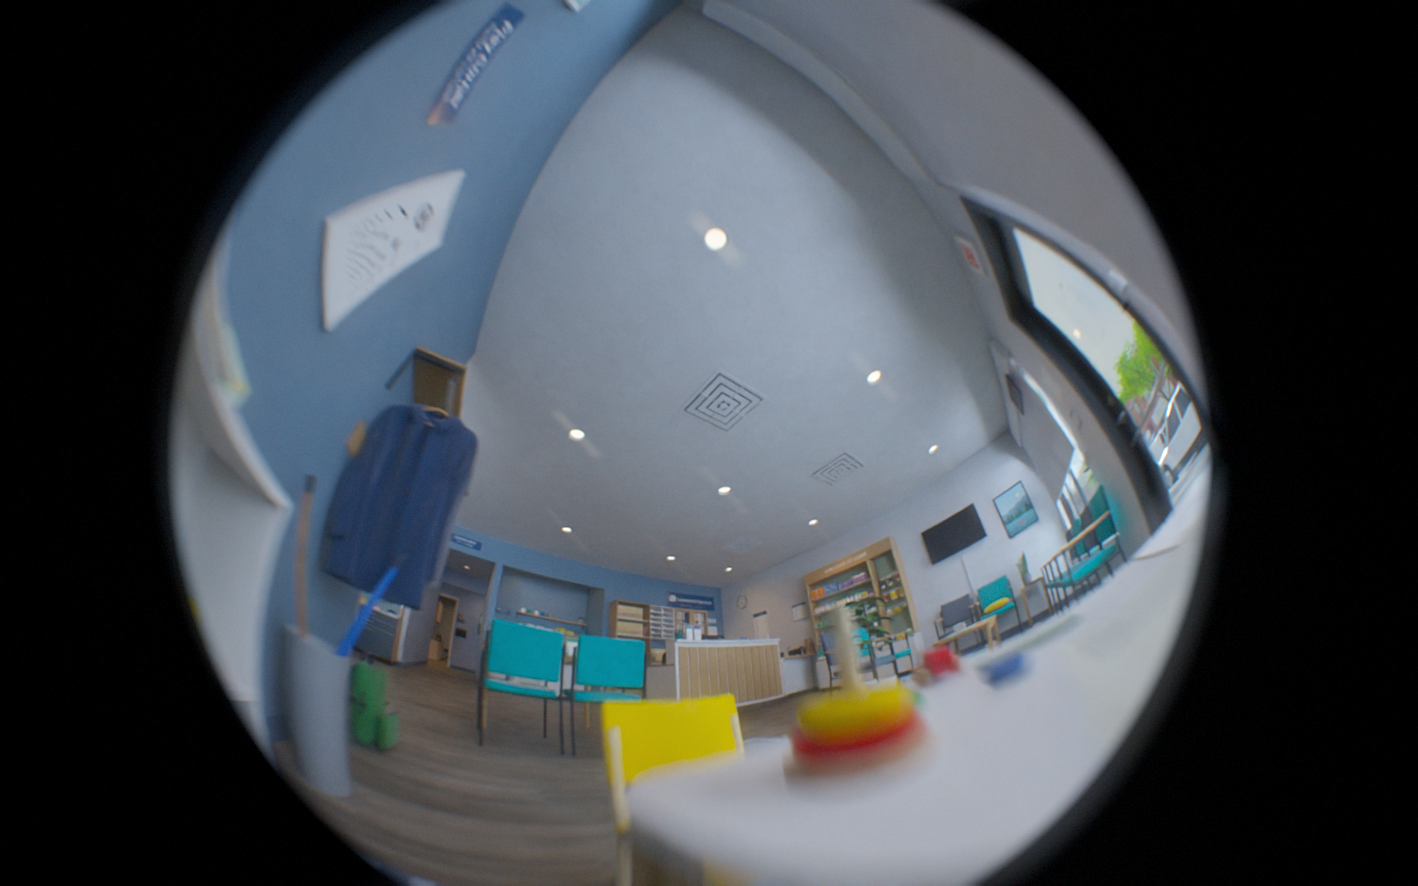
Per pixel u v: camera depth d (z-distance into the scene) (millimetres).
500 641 1543
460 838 197
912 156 882
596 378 2575
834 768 114
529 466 3456
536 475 3597
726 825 82
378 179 286
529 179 1201
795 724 2097
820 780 111
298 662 202
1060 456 1602
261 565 126
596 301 2040
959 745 89
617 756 388
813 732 148
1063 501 2119
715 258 1844
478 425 2888
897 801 63
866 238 1657
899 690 141
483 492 3866
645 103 1006
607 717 443
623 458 3415
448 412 1252
